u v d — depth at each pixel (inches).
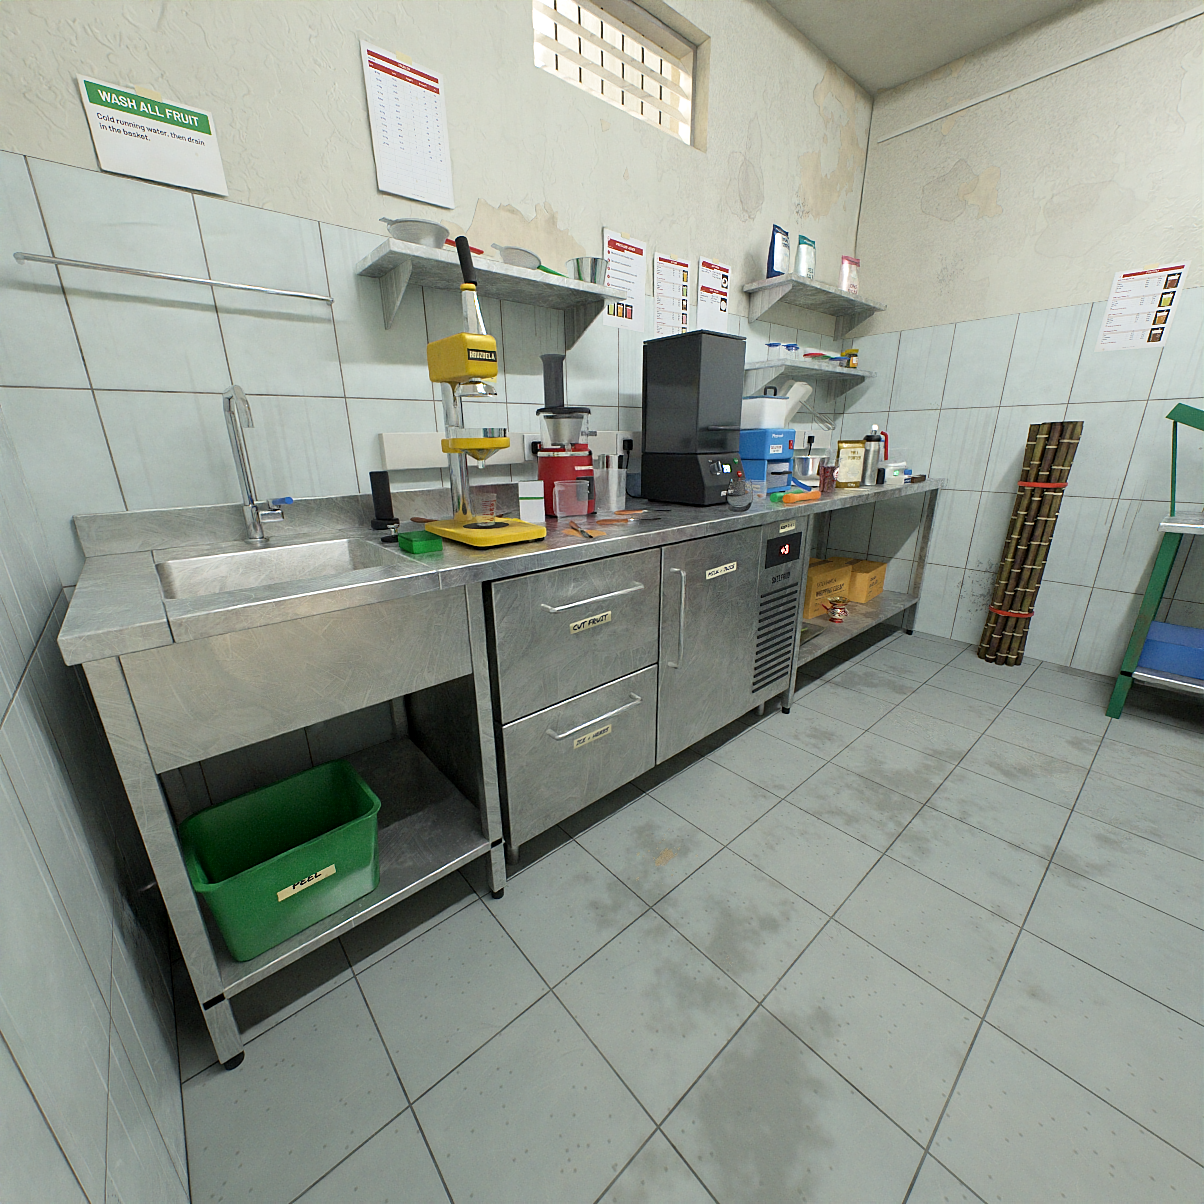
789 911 49.16
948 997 41.47
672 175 75.98
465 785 55.53
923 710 84.28
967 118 93.65
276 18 44.90
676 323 82.59
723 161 81.78
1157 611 88.42
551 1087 36.13
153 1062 31.40
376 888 43.51
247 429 49.85
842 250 108.72
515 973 43.87
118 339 42.89
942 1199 30.56
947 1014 40.26
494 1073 36.98
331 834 38.63
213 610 29.68
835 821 60.47
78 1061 20.72
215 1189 31.45
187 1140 33.68
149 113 41.13
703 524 56.96
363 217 52.32
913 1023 39.68
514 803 48.87
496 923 48.42
